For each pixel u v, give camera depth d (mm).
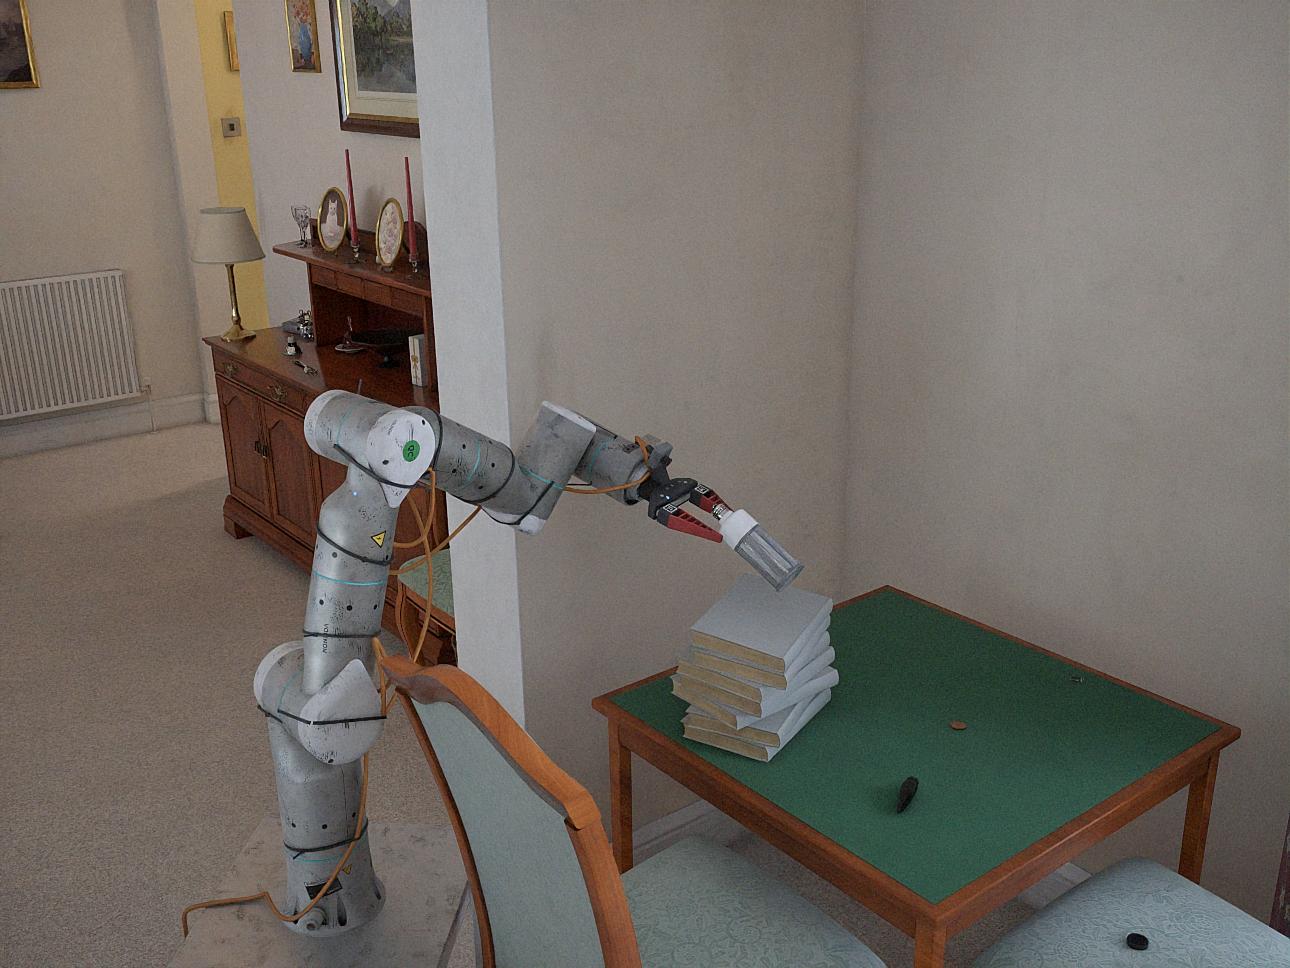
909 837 1818
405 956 1874
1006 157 2417
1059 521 2501
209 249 4477
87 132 5743
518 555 2406
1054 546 2523
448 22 2180
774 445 2762
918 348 2686
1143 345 2278
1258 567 2199
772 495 2798
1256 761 2282
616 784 2251
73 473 5641
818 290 2726
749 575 2191
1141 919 1932
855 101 2652
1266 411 2129
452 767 1745
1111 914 1946
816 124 2601
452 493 1966
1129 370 2311
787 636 2011
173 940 2697
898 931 2686
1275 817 2277
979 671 2285
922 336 2671
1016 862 1762
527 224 2235
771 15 2456
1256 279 2094
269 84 4965
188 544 4821
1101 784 1939
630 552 2580
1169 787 2027
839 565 3001
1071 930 1918
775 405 2733
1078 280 2353
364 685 1777
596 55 2236
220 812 3141
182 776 3298
